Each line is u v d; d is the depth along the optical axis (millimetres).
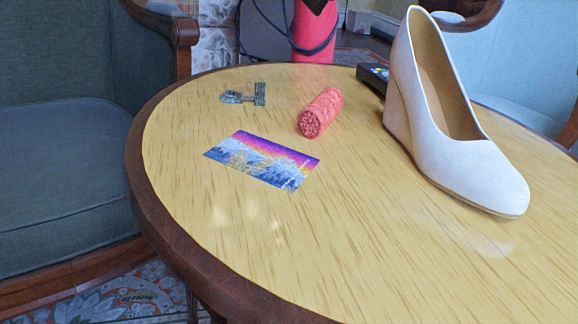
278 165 396
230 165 386
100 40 1003
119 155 729
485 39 1436
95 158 707
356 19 5177
